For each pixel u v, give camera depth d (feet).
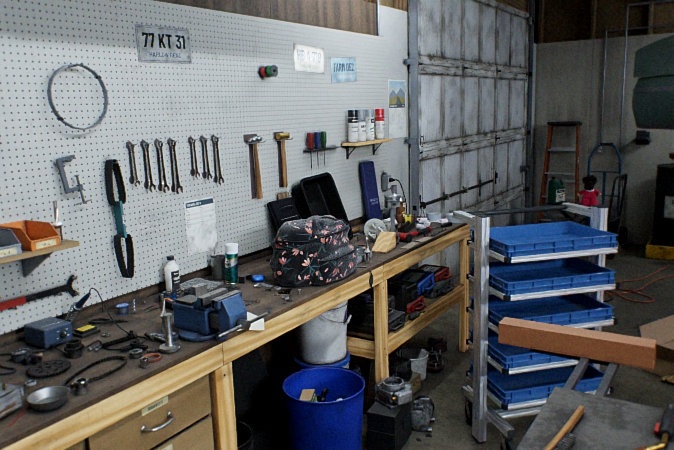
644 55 12.897
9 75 6.973
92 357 6.807
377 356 10.811
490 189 21.273
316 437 9.240
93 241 8.063
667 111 12.423
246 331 7.650
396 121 15.171
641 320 16.063
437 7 16.504
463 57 18.204
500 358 9.902
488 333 10.990
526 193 24.754
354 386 10.112
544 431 5.263
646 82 12.934
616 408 5.613
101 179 8.095
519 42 22.794
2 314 7.112
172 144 9.073
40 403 5.692
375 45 13.877
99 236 8.135
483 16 19.456
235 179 10.286
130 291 8.629
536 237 10.755
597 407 5.642
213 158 9.811
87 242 7.988
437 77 16.843
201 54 9.428
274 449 10.212
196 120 9.443
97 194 8.061
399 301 11.944
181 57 9.087
